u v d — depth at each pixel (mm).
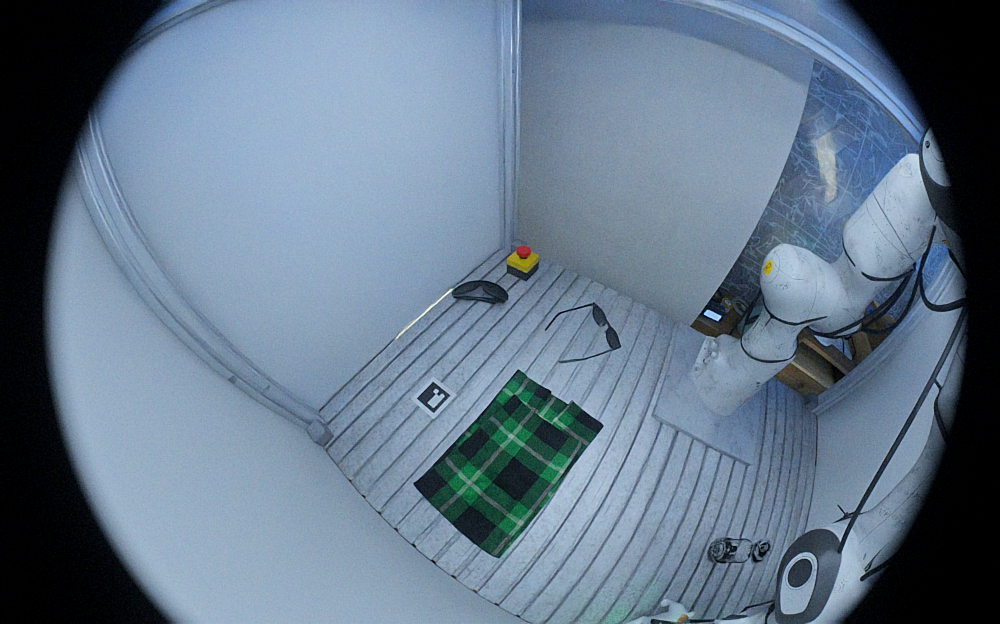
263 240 269
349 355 509
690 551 280
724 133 401
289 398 367
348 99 266
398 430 479
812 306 214
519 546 331
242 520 96
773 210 810
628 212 713
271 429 281
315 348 424
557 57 504
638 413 486
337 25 173
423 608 160
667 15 275
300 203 295
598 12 353
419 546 323
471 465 422
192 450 97
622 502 371
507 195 684
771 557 201
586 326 639
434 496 372
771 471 341
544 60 528
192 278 187
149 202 97
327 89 232
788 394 459
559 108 616
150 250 114
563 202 831
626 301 694
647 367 557
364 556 197
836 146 381
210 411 161
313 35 160
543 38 477
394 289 547
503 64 429
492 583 284
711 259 624
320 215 333
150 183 89
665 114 465
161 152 86
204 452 111
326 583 110
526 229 1008
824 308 203
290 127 224
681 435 444
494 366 569
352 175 345
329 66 211
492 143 571
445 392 526
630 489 387
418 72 323
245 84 136
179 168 119
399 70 296
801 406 425
